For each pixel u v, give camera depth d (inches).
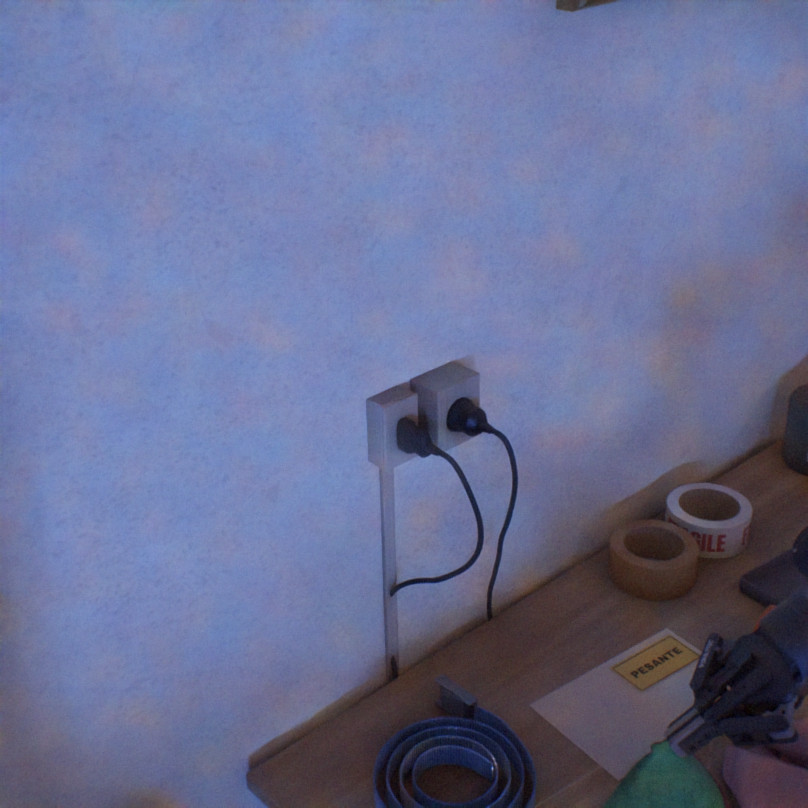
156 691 45.35
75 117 35.35
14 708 41.13
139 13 35.64
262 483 45.44
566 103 50.01
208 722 47.85
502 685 53.45
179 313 40.18
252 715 49.50
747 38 57.27
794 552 40.07
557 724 51.20
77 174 35.99
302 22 39.66
